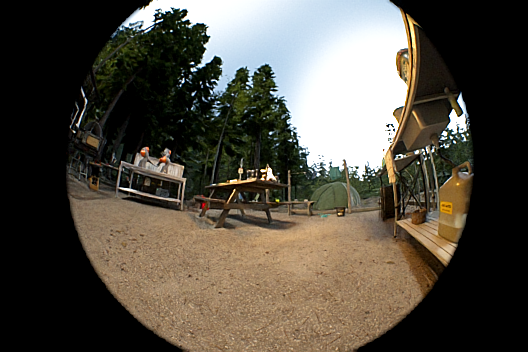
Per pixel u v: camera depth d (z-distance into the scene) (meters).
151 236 0.580
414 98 0.197
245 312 0.199
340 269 0.454
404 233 0.516
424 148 0.474
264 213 4.136
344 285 0.298
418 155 0.587
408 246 0.312
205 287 0.301
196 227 1.312
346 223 1.676
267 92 11.218
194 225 1.386
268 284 0.406
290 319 0.165
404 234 0.503
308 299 0.268
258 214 3.745
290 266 0.597
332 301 0.218
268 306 0.244
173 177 2.346
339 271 0.436
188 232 1.032
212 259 0.600
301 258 0.700
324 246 0.879
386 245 0.509
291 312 0.202
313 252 0.788
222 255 0.695
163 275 0.250
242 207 1.841
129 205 1.082
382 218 1.351
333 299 0.228
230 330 0.095
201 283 0.320
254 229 1.661
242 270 0.530
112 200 0.772
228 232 1.364
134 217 0.757
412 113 0.252
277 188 1.918
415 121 0.249
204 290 0.277
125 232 0.372
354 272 0.375
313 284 0.374
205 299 0.221
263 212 4.519
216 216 2.540
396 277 0.154
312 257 0.698
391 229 0.765
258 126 11.783
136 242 0.367
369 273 0.307
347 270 0.419
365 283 0.247
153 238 0.566
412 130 0.302
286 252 0.838
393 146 0.602
